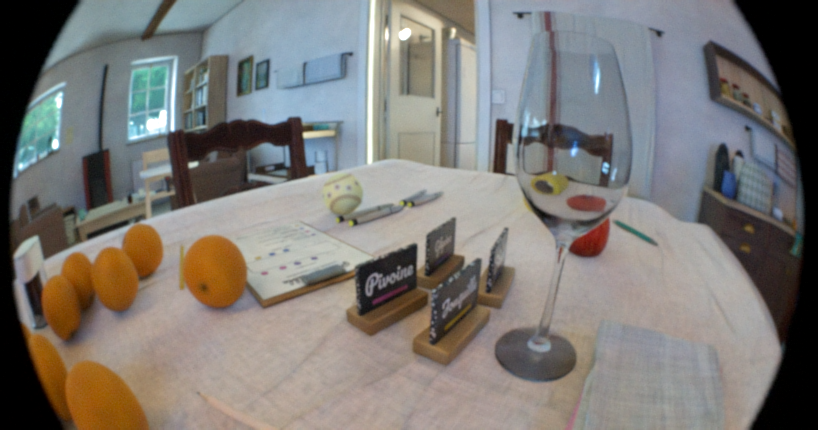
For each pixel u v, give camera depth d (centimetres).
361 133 243.6
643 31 111.2
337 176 57.0
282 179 234.1
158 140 366.9
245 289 32.4
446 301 23.0
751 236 75.4
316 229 50.5
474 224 55.3
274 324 26.9
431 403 19.2
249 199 63.6
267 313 28.5
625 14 118.5
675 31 101.0
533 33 150.3
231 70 333.8
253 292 31.2
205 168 271.4
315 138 274.1
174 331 23.3
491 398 19.3
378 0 213.3
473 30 449.1
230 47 327.7
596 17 125.2
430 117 301.9
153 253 31.1
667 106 123.4
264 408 17.4
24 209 80.2
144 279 31.4
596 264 39.2
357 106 239.2
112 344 18.5
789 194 58.8
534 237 49.5
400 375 21.8
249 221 54.4
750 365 11.2
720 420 8.3
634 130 134.9
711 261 34.0
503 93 178.4
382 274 27.5
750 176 73.0
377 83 237.5
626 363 18.2
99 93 244.1
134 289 24.2
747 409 6.7
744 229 78.2
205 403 16.5
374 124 245.3
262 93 304.5
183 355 20.6
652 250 43.2
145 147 349.3
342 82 242.7
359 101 237.0
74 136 222.4
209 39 360.6
